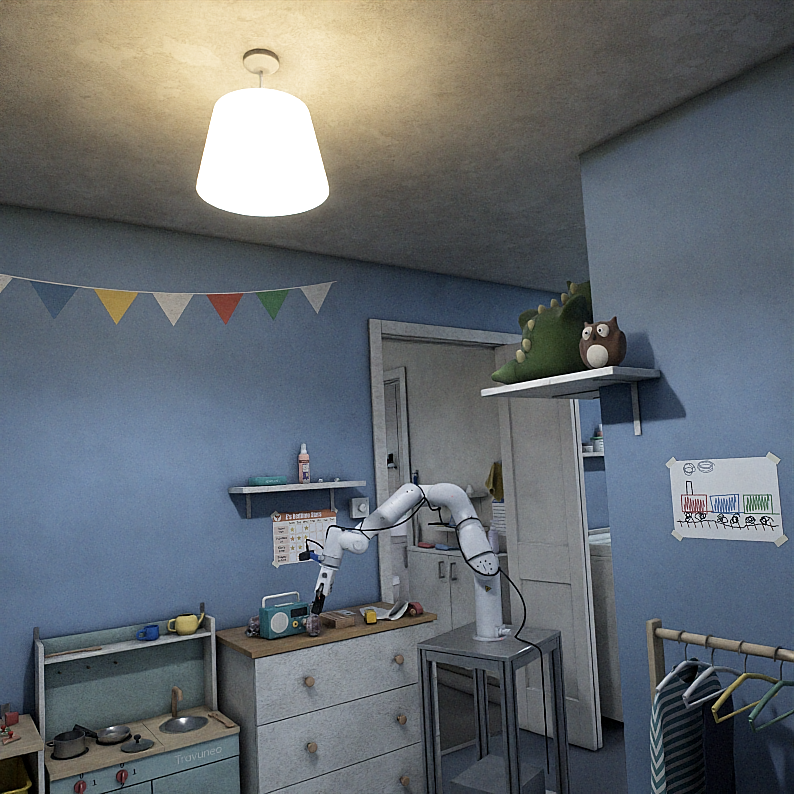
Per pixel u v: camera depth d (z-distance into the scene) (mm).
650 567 1924
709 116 1802
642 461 1955
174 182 2220
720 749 1519
